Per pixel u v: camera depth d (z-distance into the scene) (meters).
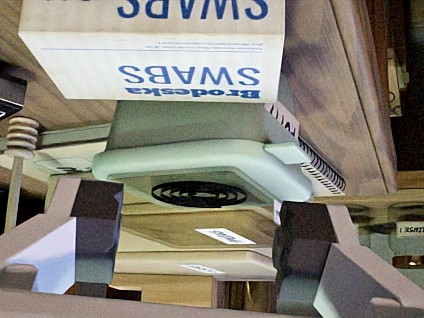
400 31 1.050
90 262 0.132
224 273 0.489
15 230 0.118
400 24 1.053
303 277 0.134
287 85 0.322
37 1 0.214
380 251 1.328
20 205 0.691
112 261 0.132
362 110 0.377
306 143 0.439
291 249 0.130
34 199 0.677
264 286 0.856
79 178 0.138
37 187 0.620
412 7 1.281
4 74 0.328
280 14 0.206
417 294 0.116
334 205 0.142
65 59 0.228
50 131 0.443
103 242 0.129
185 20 0.208
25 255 0.114
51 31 0.210
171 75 0.237
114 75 0.240
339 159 0.476
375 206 0.986
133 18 0.209
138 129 0.285
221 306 0.654
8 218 0.402
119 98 0.263
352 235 0.132
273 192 0.306
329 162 0.485
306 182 0.307
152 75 0.238
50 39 0.213
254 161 0.258
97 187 0.136
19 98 0.332
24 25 0.211
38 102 0.389
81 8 0.212
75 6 0.212
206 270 0.472
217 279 0.540
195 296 0.509
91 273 0.134
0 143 0.466
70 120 0.419
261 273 0.476
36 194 0.651
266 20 0.206
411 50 1.437
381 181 0.533
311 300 0.138
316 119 0.394
